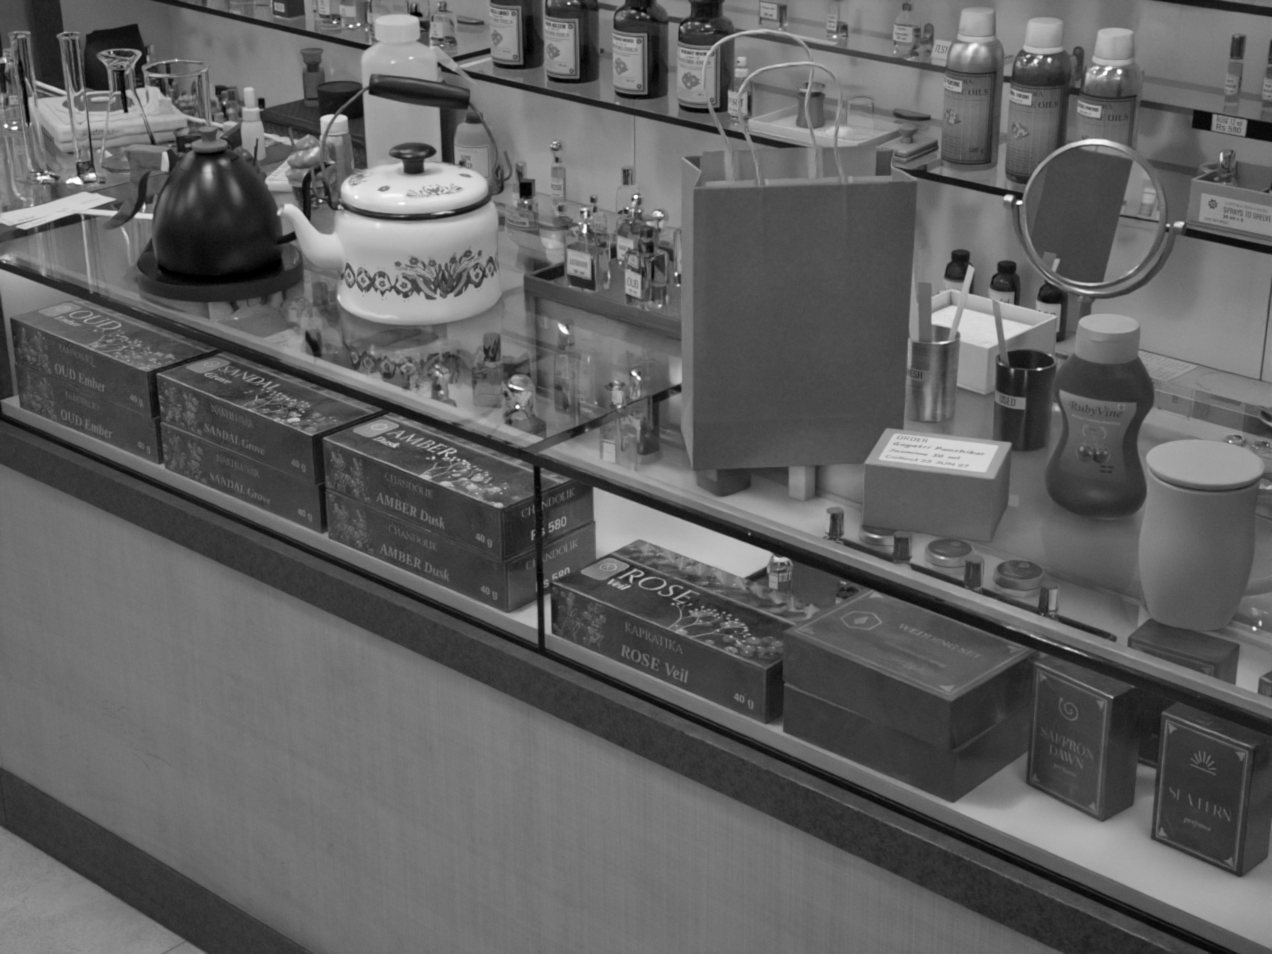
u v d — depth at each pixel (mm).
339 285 2586
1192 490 1807
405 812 2555
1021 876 1959
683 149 3971
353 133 4318
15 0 4726
